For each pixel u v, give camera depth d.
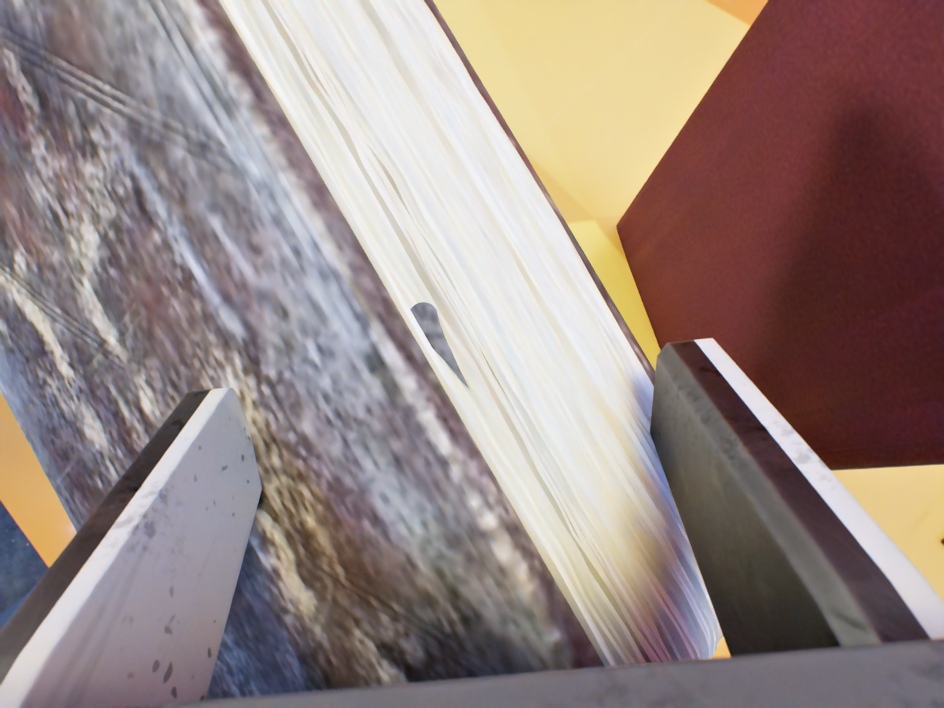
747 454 0.070
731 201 0.226
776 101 0.190
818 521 0.059
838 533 0.058
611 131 0.351
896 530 0.310
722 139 0.222
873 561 0.054
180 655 0.076
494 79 0.354
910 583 0.052
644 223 0.301
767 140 0.198
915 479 0.317
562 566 0.088
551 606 0.083
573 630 0.084
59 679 0.056
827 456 0.217
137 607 0.069
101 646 0.062
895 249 0.162
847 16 0.157
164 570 0.075
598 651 0.087
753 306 0.232
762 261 0.219
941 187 0.145
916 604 0.051
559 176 0.343
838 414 0.203
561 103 0.353
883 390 0.181
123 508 0.073
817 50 0.169
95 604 0.062
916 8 0.139
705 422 0.079
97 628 0.062
